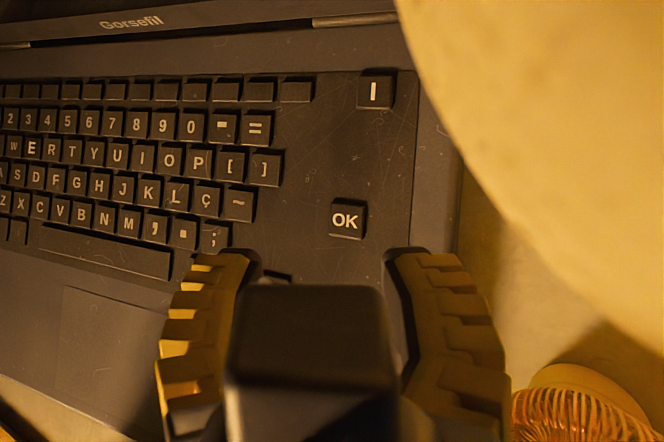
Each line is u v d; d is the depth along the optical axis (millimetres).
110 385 349
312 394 77
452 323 139
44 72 409
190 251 322
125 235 349
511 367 240
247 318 92
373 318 87
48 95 401
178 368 138
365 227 266
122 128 358
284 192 291
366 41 273
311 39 289
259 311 93
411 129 257
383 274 178
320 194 280
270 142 297
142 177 347
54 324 383
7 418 428
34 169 404
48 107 403
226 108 315
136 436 335
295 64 293
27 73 420
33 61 417
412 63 259
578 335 227
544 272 235
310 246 281
